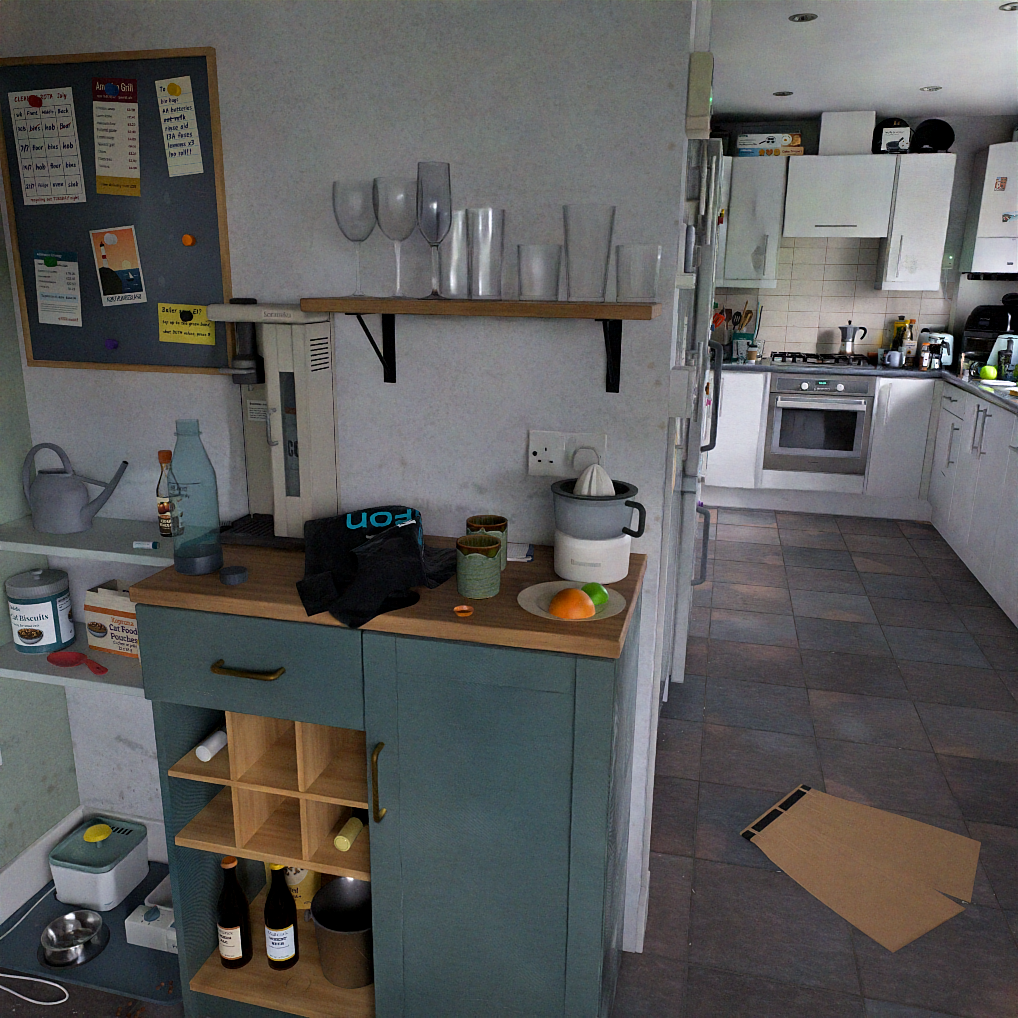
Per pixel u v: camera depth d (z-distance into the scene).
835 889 2.031
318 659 1.349
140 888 2.002
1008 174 4.855
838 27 3.376
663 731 2.738
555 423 1.590
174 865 1.558
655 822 2.278
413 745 1.346
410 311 1.398
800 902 1.992
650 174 1.444
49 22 1.637
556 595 1.294
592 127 1.448
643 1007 1.698
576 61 1.429
